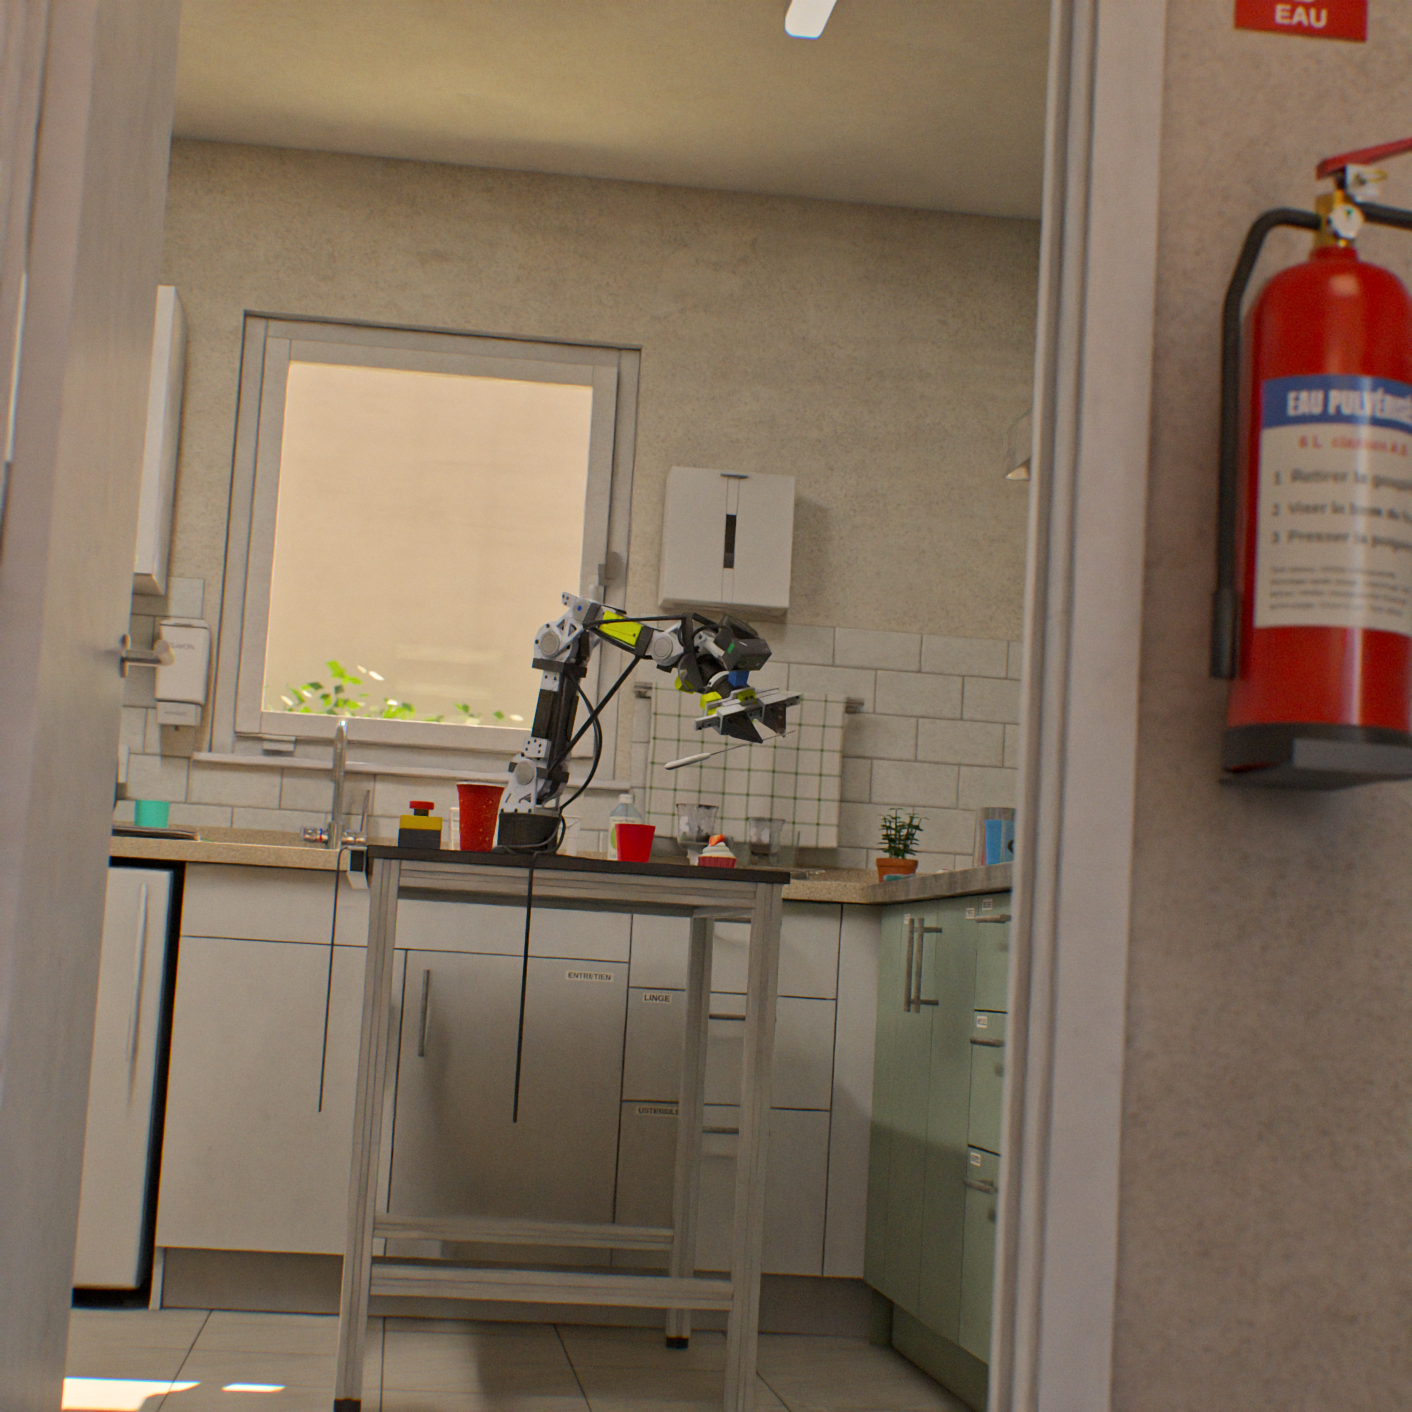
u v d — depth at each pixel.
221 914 4.861
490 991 4.909
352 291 5.617
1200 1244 2.059
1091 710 2.082
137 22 2.541
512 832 4.310
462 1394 4.051
